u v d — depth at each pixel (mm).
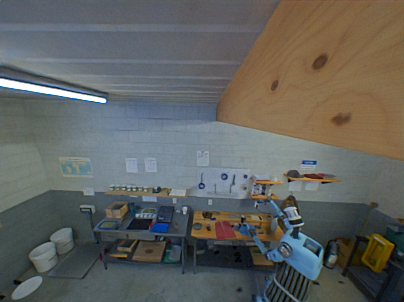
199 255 2482
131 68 697
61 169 2550
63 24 372
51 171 2570
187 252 2761
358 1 132
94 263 2510
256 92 401
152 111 2205
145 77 823
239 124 599
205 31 373
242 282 2275
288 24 248
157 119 2236
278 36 283
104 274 2339
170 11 318
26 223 2329
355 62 132
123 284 2206
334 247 2416
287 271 1547
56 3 303
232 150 2326
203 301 2026
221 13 320
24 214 2300
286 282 1575
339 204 2519
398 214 2056
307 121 193
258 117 379
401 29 101
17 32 399
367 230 2438
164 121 2240
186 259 2623
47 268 2369
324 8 171
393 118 104
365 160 2283
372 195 2383
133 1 293
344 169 2338
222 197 2547
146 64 615
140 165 2466
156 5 302
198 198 2601
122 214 2449
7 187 2091
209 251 2562
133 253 2472
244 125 518
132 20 350
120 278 2287
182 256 2259
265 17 329
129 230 2155
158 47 482
